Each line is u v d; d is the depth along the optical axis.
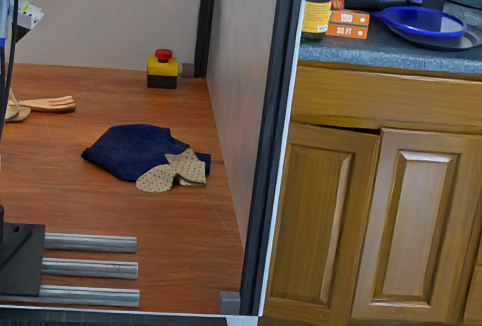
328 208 2.991
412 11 3.096
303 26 2.808
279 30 1.599
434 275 3.144
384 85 2.894
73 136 2.346
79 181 2.158
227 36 2.378
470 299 3.182
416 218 3.066
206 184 2.208
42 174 2.167
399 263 3.120
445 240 3.096
